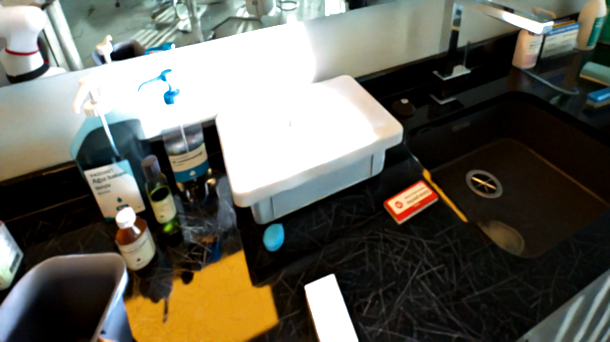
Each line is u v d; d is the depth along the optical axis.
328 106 0.658
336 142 0.563
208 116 0.711
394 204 0.572
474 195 0.770
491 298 0.444
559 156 0.817
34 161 0.599
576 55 1.030
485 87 0.899
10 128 0.564
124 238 0.509
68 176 0.611
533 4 1.040
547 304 0.434
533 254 0.641
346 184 0.609
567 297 0.440
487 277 0.468
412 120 0.790
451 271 0.478
